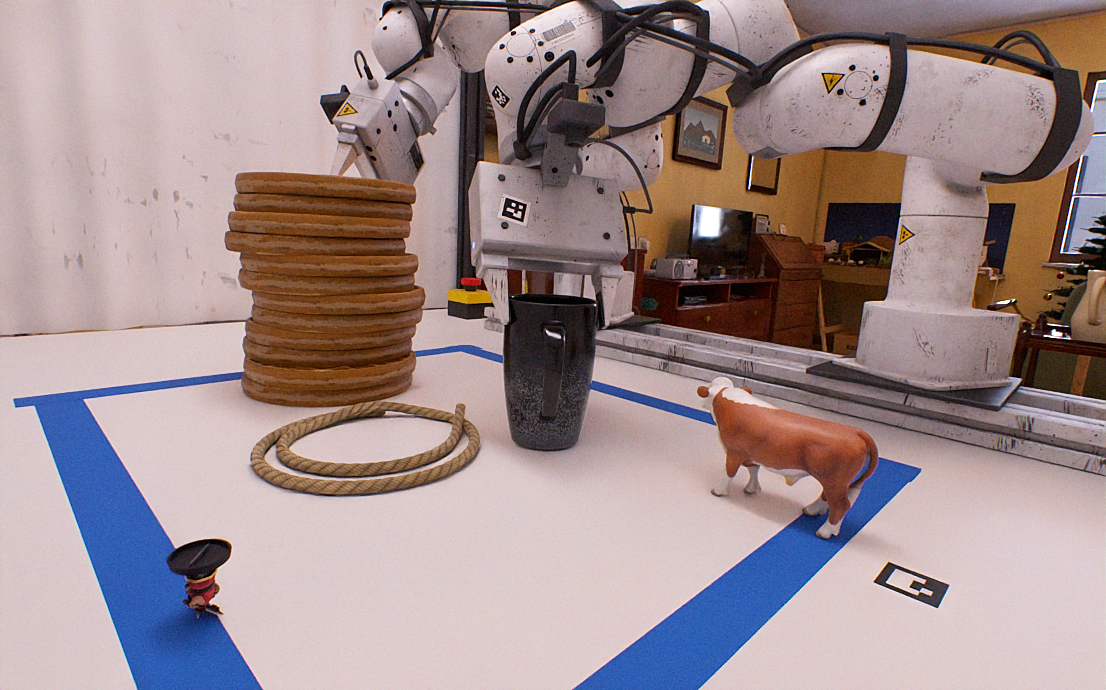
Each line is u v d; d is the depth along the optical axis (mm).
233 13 939
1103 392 2505
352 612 275
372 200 570
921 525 394
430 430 525
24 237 807
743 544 356
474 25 750
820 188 5625
